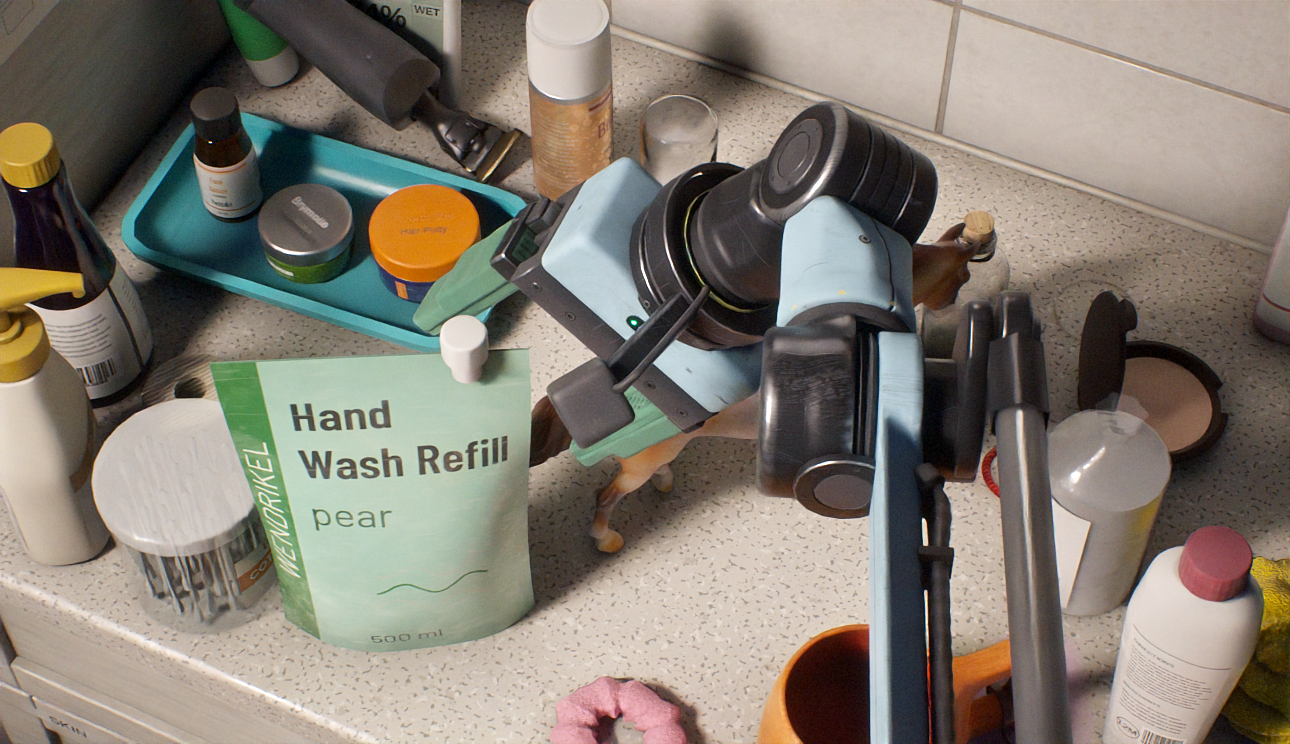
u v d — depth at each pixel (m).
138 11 1.211
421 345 1.148
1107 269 1.204
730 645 1.067
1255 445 1.135
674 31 1.293
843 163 0.771
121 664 1.198
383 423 0.950
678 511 1.113
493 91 1.284
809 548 1.099
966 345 0.702
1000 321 0.700
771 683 1.055
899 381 0.714
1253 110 1.144
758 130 1.265
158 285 1.200
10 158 1.029
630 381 0.793
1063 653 0.612
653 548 1.100
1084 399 1.123
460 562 1.008
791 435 0.714
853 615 1.077
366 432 0.953
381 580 1.011
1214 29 1.117
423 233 1.170
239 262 1.204
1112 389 1.083
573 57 1.138
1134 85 1.167
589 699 1.034
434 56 1.245
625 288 0.851
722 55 1.290
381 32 1.208
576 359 1.169
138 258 1.188
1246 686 1.025
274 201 1.192
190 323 1.184
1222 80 1.139
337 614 1.036
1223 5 1.104
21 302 0.977
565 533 1.105
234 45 1.307
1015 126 1.228
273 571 1.066
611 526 1.108
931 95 1.239
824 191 0.771
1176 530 1.105
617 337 0.877
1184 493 1.118
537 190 1.236
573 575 1.091
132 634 1.073
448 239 1.168
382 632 1.044
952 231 1.024
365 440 0.955
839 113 0.779
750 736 1.038
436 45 1.240
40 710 1.287
